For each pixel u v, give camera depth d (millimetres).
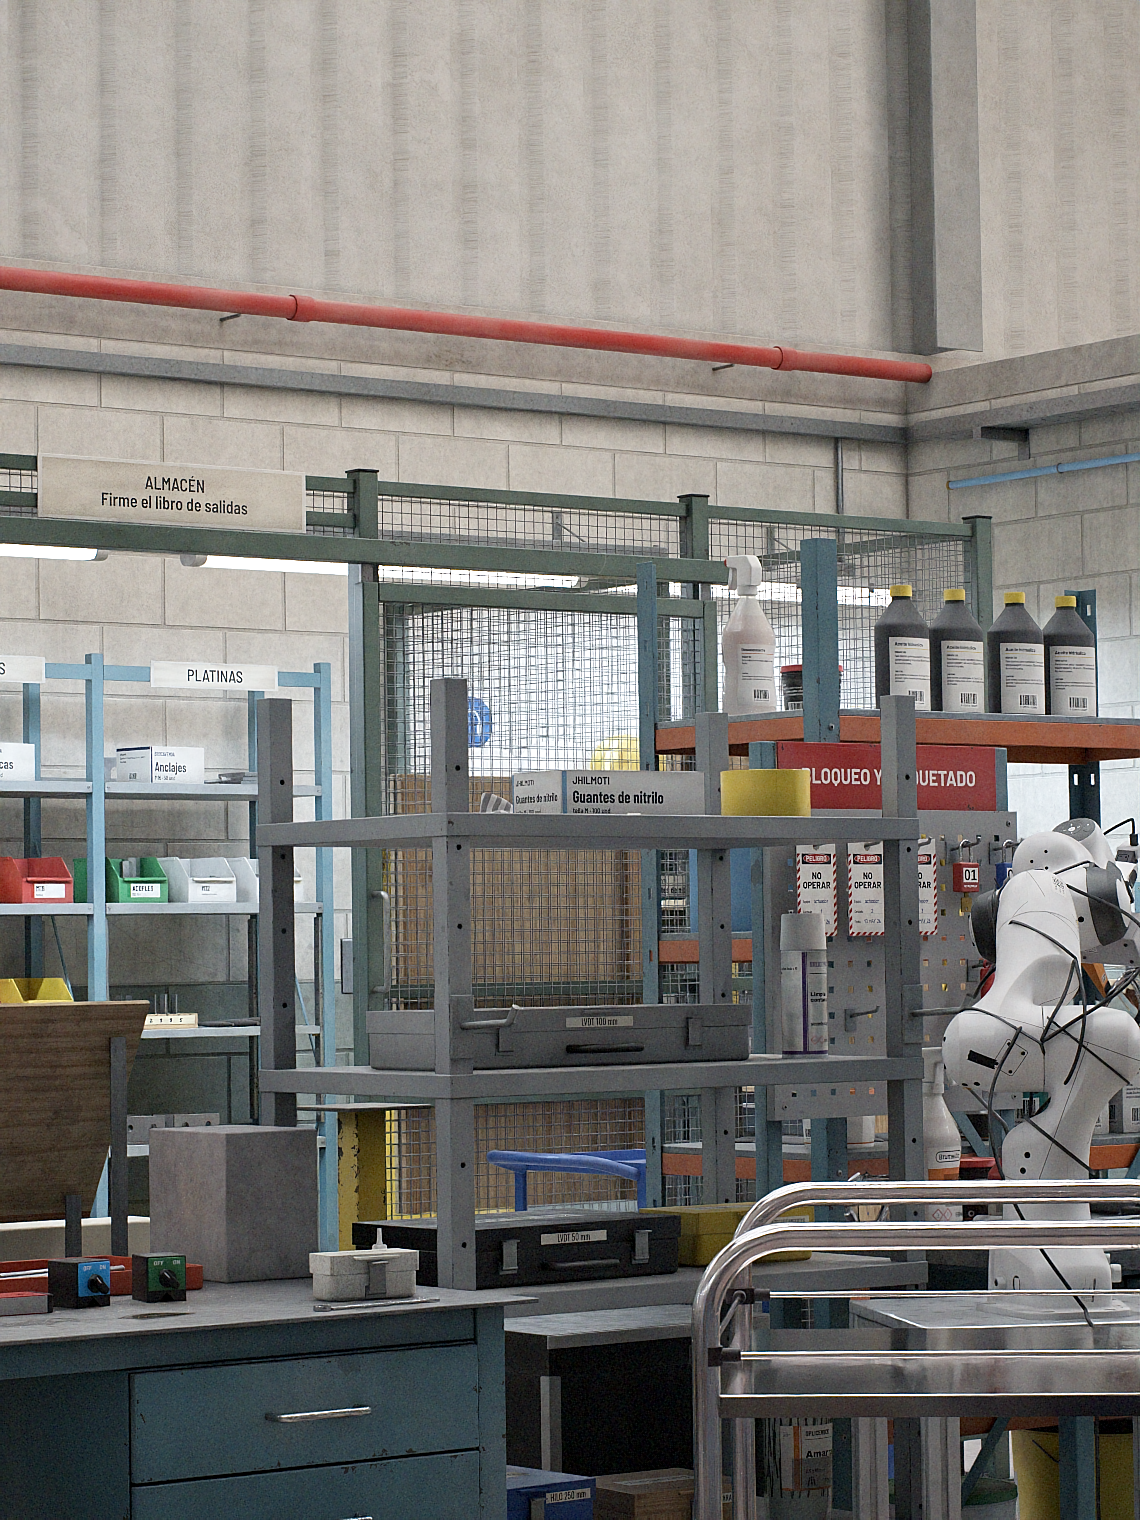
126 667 10310
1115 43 13384
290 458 11166
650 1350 5715
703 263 12201
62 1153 5272
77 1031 5185
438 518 11468
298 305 11043
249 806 10958
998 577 12239
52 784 10157
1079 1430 5212
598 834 5037
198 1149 4966
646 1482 5280
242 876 10603
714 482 12112
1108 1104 6411
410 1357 4542
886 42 12761
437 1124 4903
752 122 12351
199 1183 4962
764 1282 5167
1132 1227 3389
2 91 10725
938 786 5959
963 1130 6064
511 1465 5672
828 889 5752
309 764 11154
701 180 12213
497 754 10655
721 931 5683
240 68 11240
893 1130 5351
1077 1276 4866
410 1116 8220
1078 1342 3834
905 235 12744
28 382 10662
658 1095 6234
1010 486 12202
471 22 11714
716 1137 5659
